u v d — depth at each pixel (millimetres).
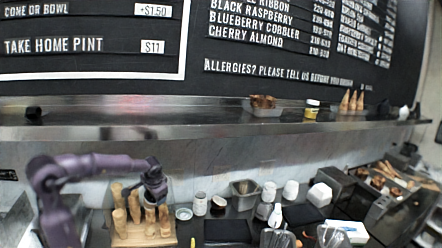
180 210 1065
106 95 842
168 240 845
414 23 1499
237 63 1006
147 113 787
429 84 1839
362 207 1163
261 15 964
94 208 992
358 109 1231
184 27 864
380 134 1730
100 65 798
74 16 692
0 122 498
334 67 1245
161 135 681
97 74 798
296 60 1124
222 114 882
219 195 1224
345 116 1135
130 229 868
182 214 1045
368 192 1336
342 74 1292
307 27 1081
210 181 1166
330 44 1176
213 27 909
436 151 1753
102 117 681
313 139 1358
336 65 1247
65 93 776
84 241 773
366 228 966
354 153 1630
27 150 759
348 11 1144
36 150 777
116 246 756
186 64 929
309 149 1375
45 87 733
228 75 1016
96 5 711
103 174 409
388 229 933
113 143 910
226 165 1162
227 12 906
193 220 1021
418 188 1247
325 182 1337
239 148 1160
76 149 852
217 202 1166
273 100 885
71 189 896
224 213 1100
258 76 1074
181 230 940
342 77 1300
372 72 1417
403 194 1240
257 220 1060
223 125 749
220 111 929
